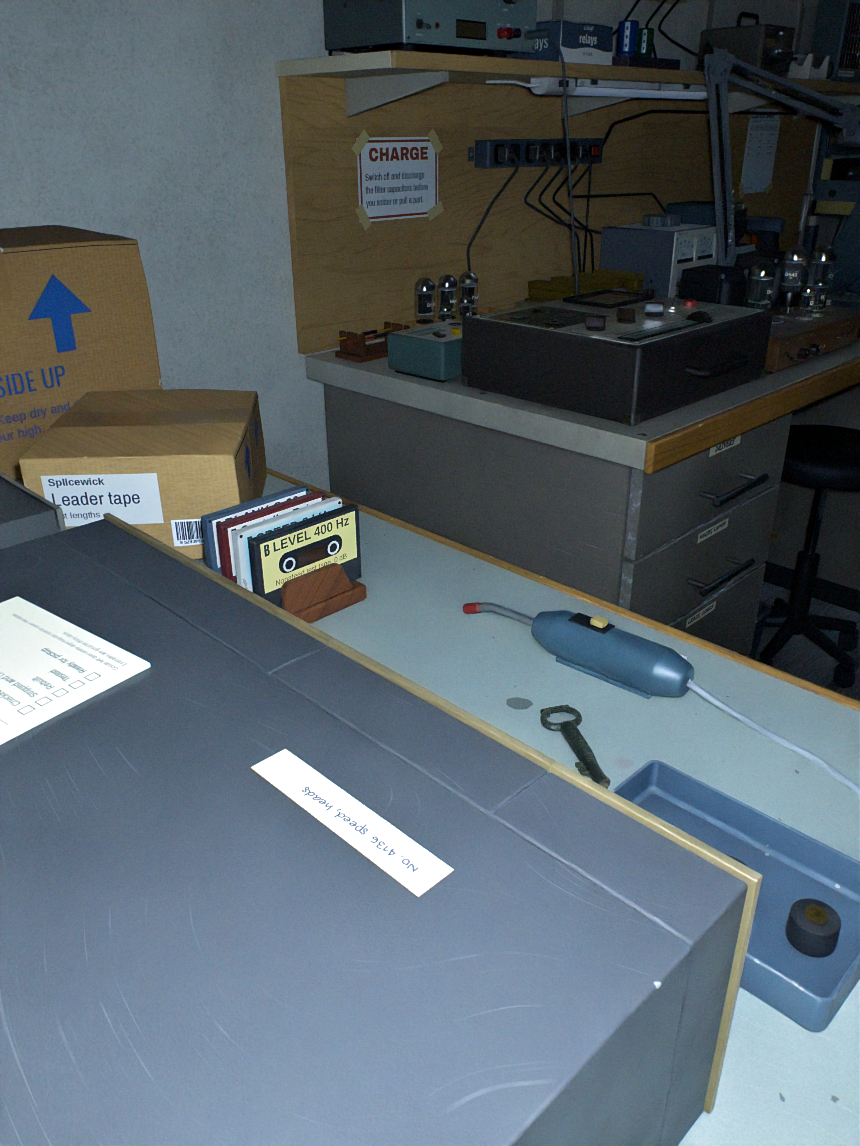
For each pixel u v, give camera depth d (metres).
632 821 0.309
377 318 1.626
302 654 0.410
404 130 1.539
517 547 1.346
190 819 0.312
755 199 2.438
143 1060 0.231
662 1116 0.295
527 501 1.302
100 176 1.235
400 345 1.387
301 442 1.626
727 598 1.462
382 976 0.253
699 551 1.334
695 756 0.546
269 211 1.436
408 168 1.568
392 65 1.199
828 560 2.487
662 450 1.113
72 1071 0.228
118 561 0.501
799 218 2.651
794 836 0.457
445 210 1.661
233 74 1.324
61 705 0.370
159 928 0.269
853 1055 0.369
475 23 1.301
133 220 1.286
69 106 1.180
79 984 0.251
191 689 0.385
